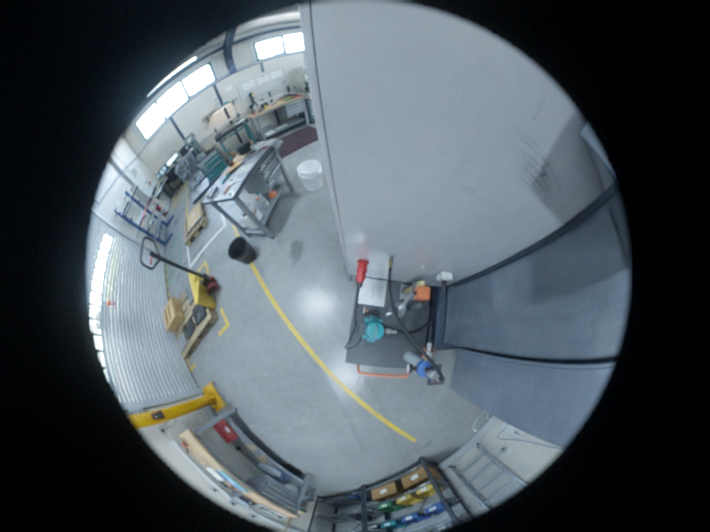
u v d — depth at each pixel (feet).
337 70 0.342
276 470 2.152
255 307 4.995
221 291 5.127
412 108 0.532
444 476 1.746
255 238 5.807
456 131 0.582
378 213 1.595
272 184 4.899
